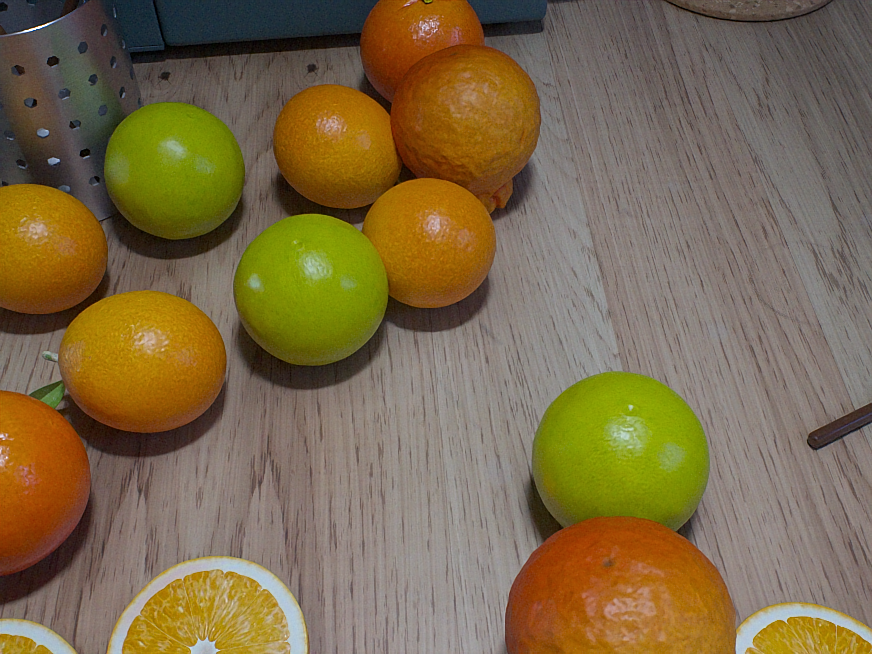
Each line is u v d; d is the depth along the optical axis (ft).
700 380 1.712
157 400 1.523
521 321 1.801
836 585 1.471
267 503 1.570
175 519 1.554
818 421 1.656
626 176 2.043
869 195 1.998
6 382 1.728
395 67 2.023
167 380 1.517
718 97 2.203
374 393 1.703
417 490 1.582
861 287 1.843
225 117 2.180
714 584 1.194
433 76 1.792
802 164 2.060
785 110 2.172
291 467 1.612
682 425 1.385
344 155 1.822
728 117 2.159
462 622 1.442
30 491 1.359
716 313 1.807
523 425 1.658
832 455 1.614
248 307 1.610
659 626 1.129
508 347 1.763
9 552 1.372
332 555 1.512
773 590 1.468
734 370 1.725
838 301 1.822
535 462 1.446
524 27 2.381
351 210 1.989
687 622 1.138
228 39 2.270
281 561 1.507
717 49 2.316
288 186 2.036
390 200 1.704
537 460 1.437
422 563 1.502
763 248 1.909
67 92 2.106
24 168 1.849
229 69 2.290
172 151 1.765
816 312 1.806
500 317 1.807
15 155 1.826
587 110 2.180
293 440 1.645
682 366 1.732
